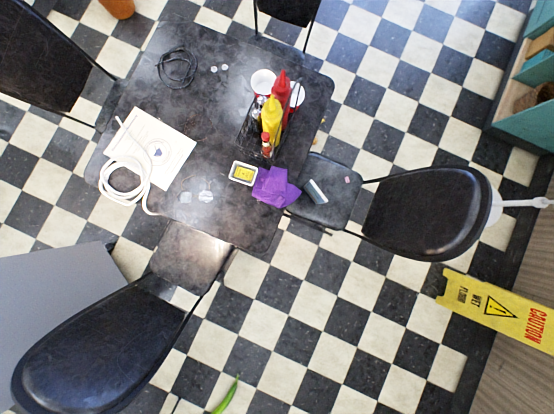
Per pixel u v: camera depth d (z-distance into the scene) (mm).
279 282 1311
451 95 1427
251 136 611
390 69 1435
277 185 593
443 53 1451
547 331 872
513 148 1405
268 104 415
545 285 1105
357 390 1269
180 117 620
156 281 1300
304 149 618
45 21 685
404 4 1475
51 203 1327
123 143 609
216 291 1301
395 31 1458
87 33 1420
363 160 1382
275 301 1302
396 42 1451
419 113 1413
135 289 757
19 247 1303
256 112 512
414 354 1290
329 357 1281
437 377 1282
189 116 621
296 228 1339
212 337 1279
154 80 628
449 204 507
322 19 1456
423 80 1433
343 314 1302
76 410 420
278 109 414
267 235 597
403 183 686
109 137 612
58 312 837
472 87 1434
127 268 1303
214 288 1302
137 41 1422
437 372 1284
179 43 638
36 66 694
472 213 455
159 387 1252
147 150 609
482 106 1425
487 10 1482
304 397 1261
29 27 651
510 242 1343
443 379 1281
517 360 1081
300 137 621
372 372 1278
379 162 1382
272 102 390
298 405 1257
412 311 1310
